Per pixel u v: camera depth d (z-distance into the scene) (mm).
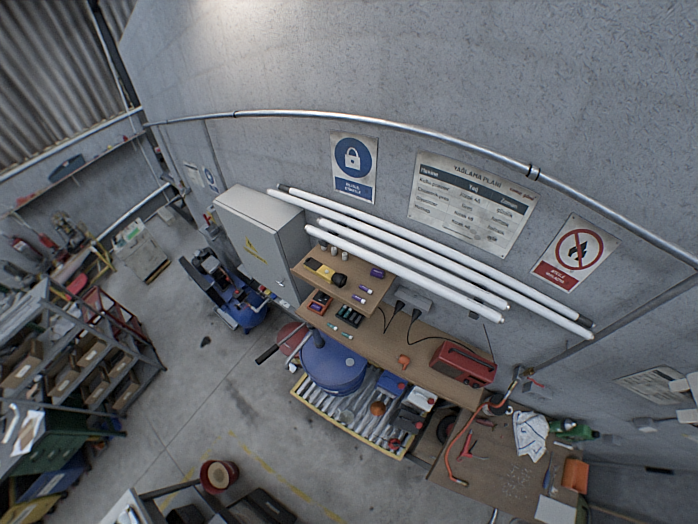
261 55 463
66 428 781
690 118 110
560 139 265
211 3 369
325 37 361
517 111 286
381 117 460
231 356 1999
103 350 1142
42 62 1082
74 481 823
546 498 557
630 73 134
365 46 344
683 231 177
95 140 2118
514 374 742
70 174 1880
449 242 598
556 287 449
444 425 1348
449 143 368
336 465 1374
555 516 490
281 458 1393
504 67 246
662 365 299
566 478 579
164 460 1204
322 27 343
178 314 2283
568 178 296
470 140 384
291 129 627
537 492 591
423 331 912
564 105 224
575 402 646
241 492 1149
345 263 851
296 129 618
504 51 226
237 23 401
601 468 791
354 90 439
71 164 1849
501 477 688
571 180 293
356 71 400
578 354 508
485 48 240
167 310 2310
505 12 182
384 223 655
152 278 2588
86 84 1639
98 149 2225
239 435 1492
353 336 910
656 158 165
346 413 1444
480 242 532
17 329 566
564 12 139
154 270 2753
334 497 1184
